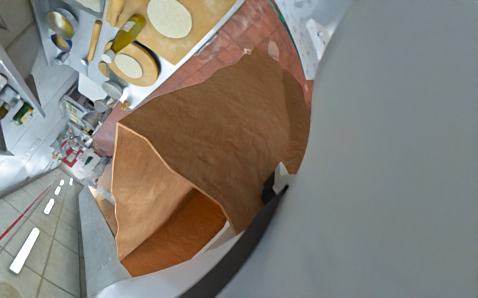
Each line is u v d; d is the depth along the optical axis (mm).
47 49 1172
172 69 683
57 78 1796
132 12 534
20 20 785
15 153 2284
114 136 6231
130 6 514
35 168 4644
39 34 1009
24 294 1384
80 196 6528
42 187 5870
